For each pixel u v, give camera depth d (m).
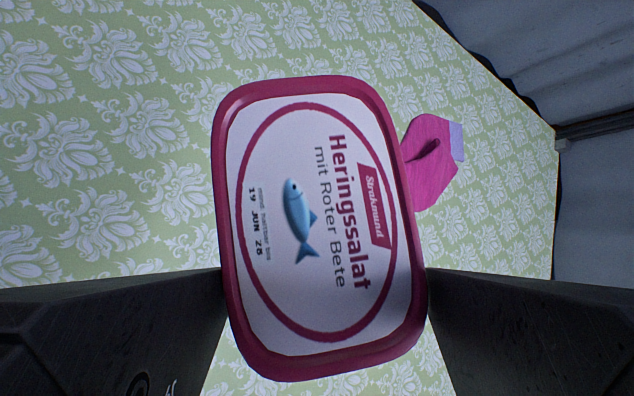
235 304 0.110
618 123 0.740
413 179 0.542
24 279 0.293
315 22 0.491
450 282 0.098
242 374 0.383
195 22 0.397
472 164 0.658
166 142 0.366
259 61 0.436
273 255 0.116
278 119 0.126
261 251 0.116
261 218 0.118
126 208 0.339
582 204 0.790
